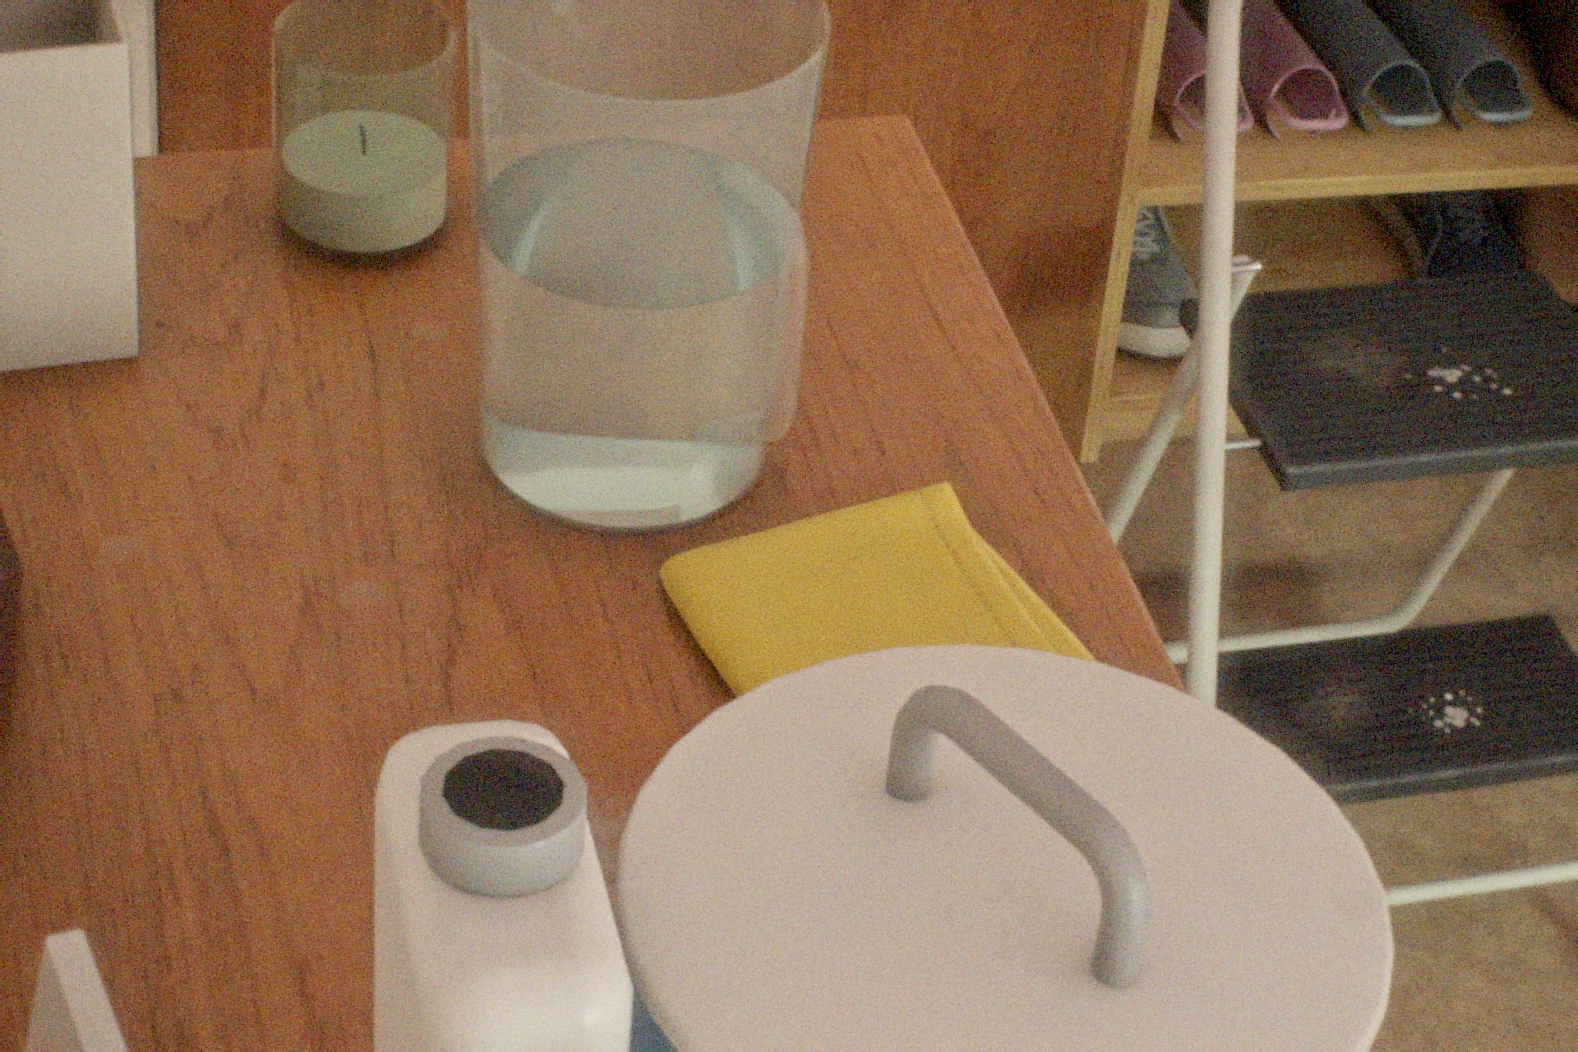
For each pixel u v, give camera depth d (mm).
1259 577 3214
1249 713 2659
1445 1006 2779
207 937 1001
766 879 652
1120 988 635
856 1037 622
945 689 652
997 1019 626
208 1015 977
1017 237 2814
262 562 1142
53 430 1190
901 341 1273
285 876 1024
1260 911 656
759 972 633
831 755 682
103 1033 877
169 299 1259
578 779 618
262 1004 982
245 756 1065
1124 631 1148
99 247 1197
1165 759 689
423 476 1186
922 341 1274
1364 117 3302
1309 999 639
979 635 1125
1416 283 2714
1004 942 641
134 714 1076
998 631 1127
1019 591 1149
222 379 1222
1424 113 3317
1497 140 3288
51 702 1078
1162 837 669
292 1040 972
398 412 1214
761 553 1149
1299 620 3167
